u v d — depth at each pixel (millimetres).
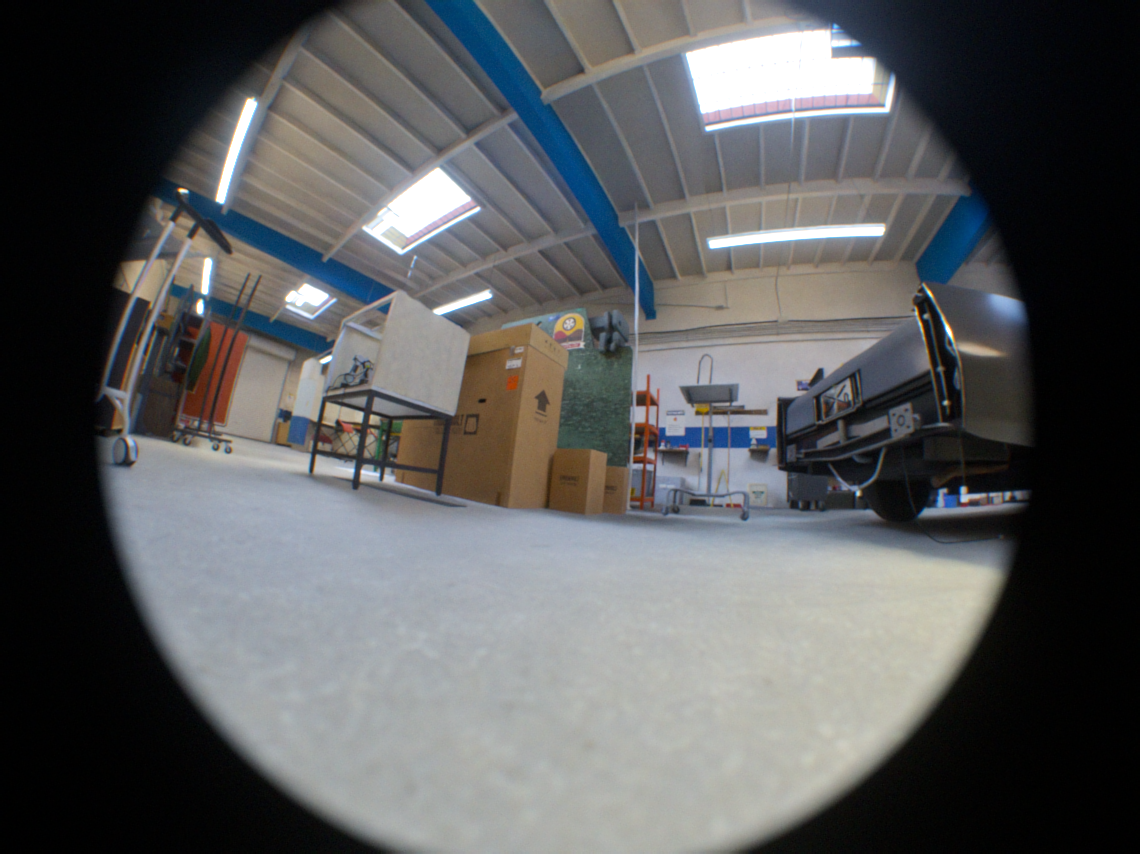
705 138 3094
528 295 7635
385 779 123
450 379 2613
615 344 3499
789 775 129
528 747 187
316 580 422
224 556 364
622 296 7078
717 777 145
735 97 2396
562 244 5599
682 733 205
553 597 584
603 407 3432
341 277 6030
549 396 2778
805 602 513
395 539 842
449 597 506
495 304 8309
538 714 234
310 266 5332
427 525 1157
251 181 3167
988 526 961
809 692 230
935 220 2836
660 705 251
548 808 125
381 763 136
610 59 2250
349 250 5604
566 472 2593
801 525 1996
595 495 2547
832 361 4604
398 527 1014
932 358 766
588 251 5934
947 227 2644
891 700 169
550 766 167
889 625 330
